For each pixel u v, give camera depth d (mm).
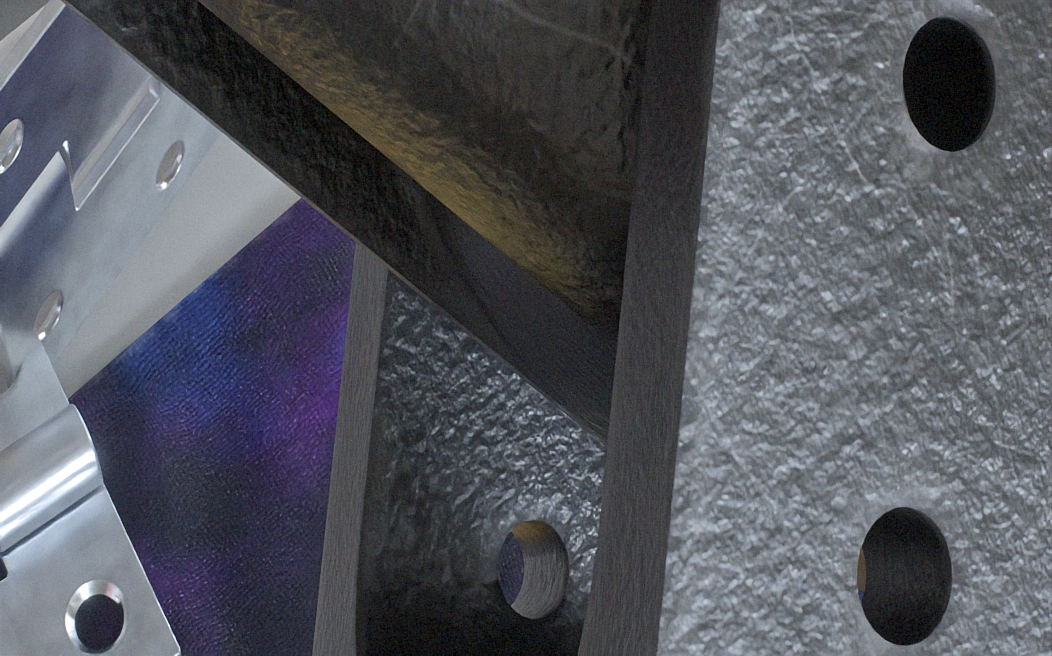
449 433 94
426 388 94
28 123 353
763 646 66
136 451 378
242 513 373
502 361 89
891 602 71
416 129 75
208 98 85
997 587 68
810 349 67
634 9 73
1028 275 69
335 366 381
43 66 350
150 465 377
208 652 364
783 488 67
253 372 382
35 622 364
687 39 69
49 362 379
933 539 68
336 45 74
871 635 67
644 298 69
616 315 77
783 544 67
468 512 94
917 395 68
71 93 359
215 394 381
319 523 371
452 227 85
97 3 84
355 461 95
